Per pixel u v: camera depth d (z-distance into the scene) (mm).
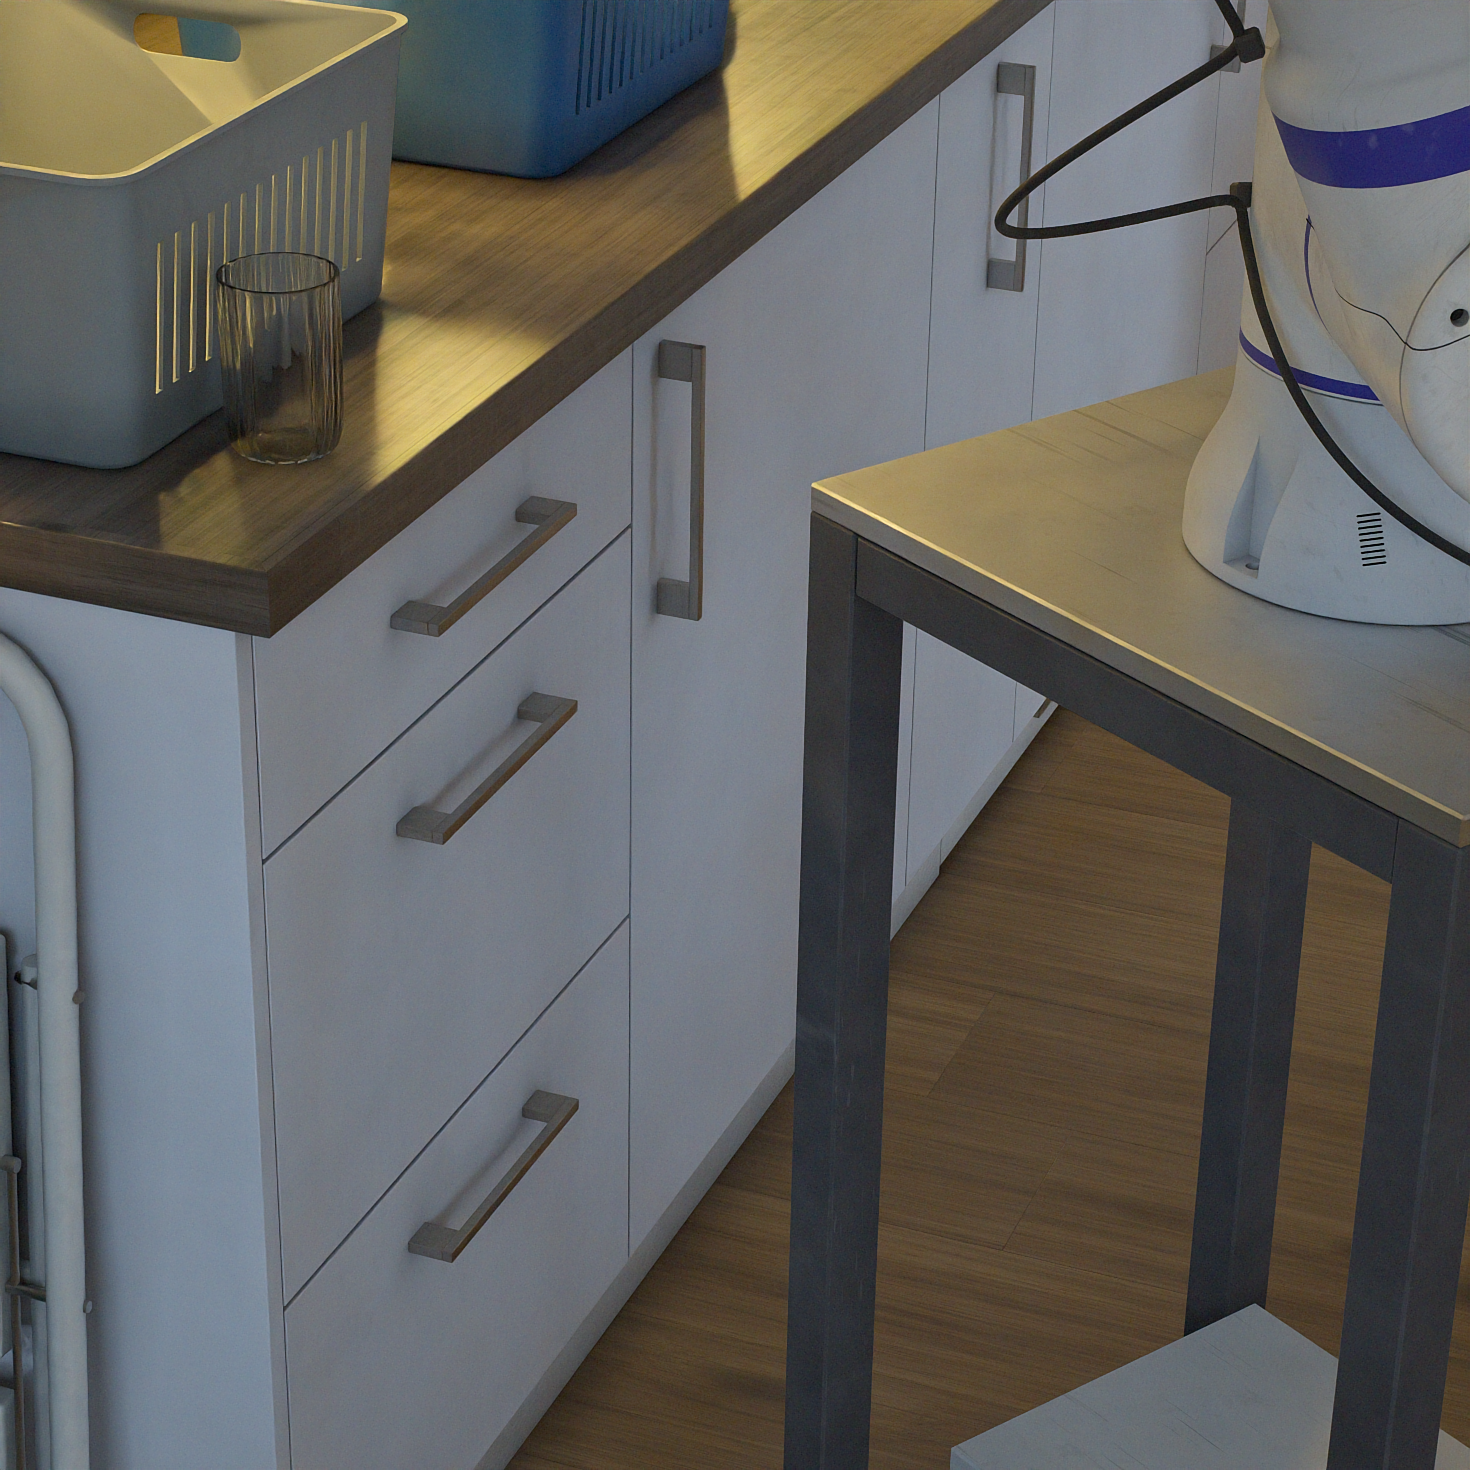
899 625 1931
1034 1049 3166
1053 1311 2819
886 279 2751
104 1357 2106
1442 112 1477
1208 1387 2206
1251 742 1681
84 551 1862
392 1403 2238
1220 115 3673
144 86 2204
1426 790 1600
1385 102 1484
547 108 2367
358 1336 2169
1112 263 3376
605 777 2386
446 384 2062
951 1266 2871
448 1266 2284
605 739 2373
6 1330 2057
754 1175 2982
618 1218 2568
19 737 1935
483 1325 2359
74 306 1888
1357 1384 1736
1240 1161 2300
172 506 1898
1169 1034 3192
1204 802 3588
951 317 2927
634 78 2480
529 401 2096
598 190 2380
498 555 2153
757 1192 2960
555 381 2126
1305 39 1509
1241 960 2247
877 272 2727
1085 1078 3125
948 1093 3099
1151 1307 2826
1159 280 3559
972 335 2992
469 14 2350
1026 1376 2744
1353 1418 1745
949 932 3348
